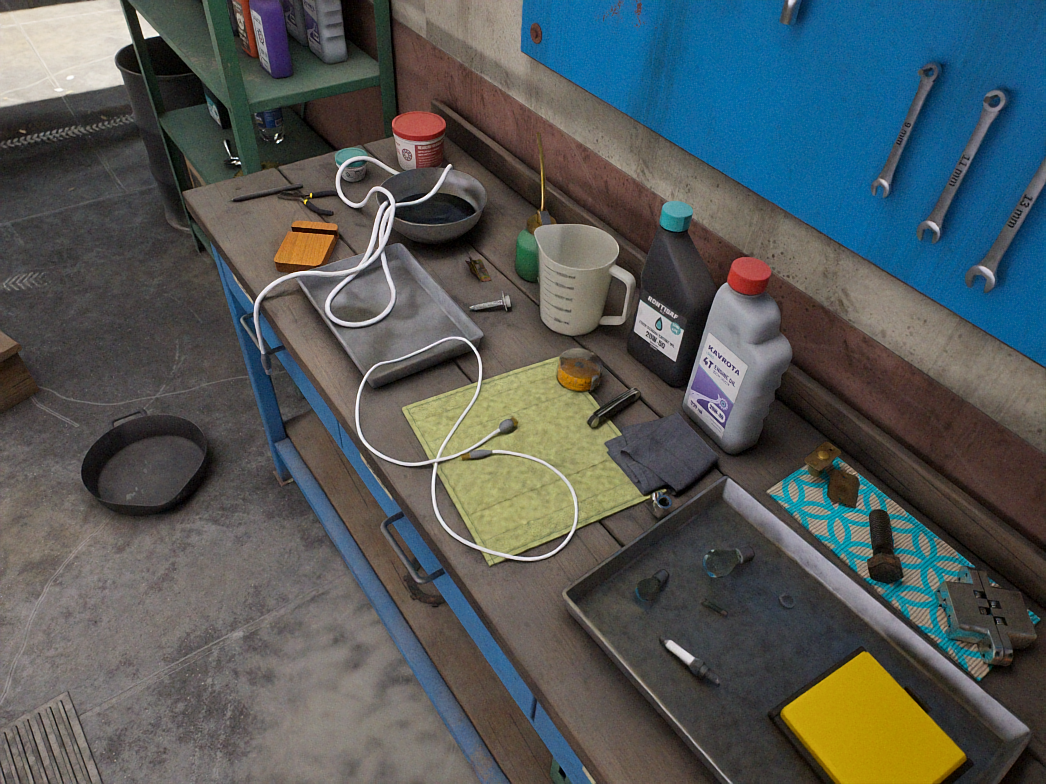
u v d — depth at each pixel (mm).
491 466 978
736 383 945
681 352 1058
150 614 1704
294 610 1729
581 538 911
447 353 1106
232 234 1320
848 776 708
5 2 4240
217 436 2082
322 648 1668
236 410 2154
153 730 1528
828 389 1048
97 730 1522
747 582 878
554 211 1382
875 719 748
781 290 1049
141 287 2521
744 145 983
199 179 2330
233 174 2106
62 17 4126
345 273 1226
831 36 828
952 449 924
